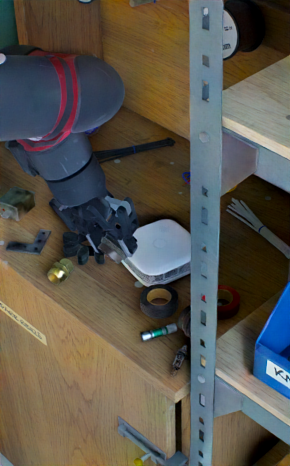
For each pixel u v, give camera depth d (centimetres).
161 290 131.5
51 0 156.6
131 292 133.7
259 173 86.0
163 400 124.3
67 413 155.3
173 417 127.8
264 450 153.2
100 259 137.6
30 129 87.5
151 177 156.9
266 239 142.5
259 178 155.8
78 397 147.6
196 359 111.6
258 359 106.1
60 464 172.7
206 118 87.2
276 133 83.2
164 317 129.0
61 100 89.0
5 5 157.4
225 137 86.8
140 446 135.9
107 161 161.3
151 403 127.6
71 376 145.3
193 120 88.9
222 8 77.9
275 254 139.5
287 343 111.4
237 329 115.2
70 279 136.4
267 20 133.2
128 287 134.6
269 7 131.6
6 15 158.7
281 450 147.1
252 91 89.5
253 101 87.9
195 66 84.5
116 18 164.2
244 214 146.2
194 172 93.0
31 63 86.6
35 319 144.9
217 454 138.9
